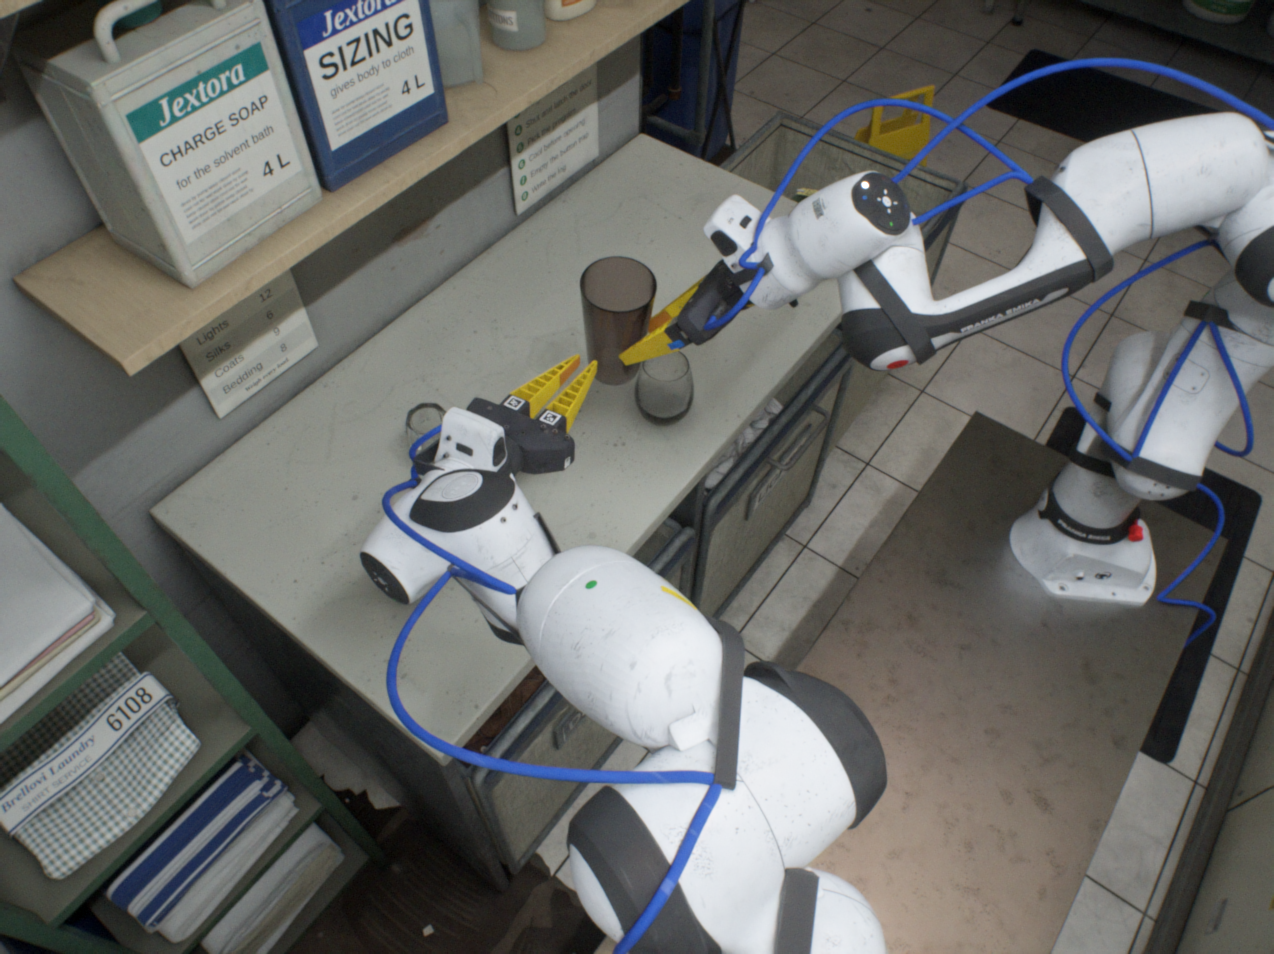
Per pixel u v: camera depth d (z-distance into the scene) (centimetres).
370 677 115.0
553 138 162.7
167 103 83.9
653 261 162.7
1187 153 82.6
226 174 93.1
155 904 123.7
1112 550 132.3
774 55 366.7
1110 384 119.1
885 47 371.7
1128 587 137.7
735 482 158.0
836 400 196.0
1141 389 113.0
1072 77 358.2
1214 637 212.3
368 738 144.7
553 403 106.0
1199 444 106.7
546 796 165.2
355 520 129.2
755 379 145.9
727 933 53.0
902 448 245.9
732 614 215.6
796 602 217.6
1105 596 137.2
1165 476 107.3
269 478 133.4
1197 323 102.8
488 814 140.0
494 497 83.3
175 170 88.0
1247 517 232.6
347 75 99.3
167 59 81.9
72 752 111.6
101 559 81.9
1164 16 353.2
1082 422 251.1
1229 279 98.9
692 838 51.2
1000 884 113.5
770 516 200.5
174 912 129.2
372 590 122.5
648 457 136.3
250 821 131.5
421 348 149.4
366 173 108.8
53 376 107.9
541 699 133.5
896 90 352.1
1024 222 304.3
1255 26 350.0
